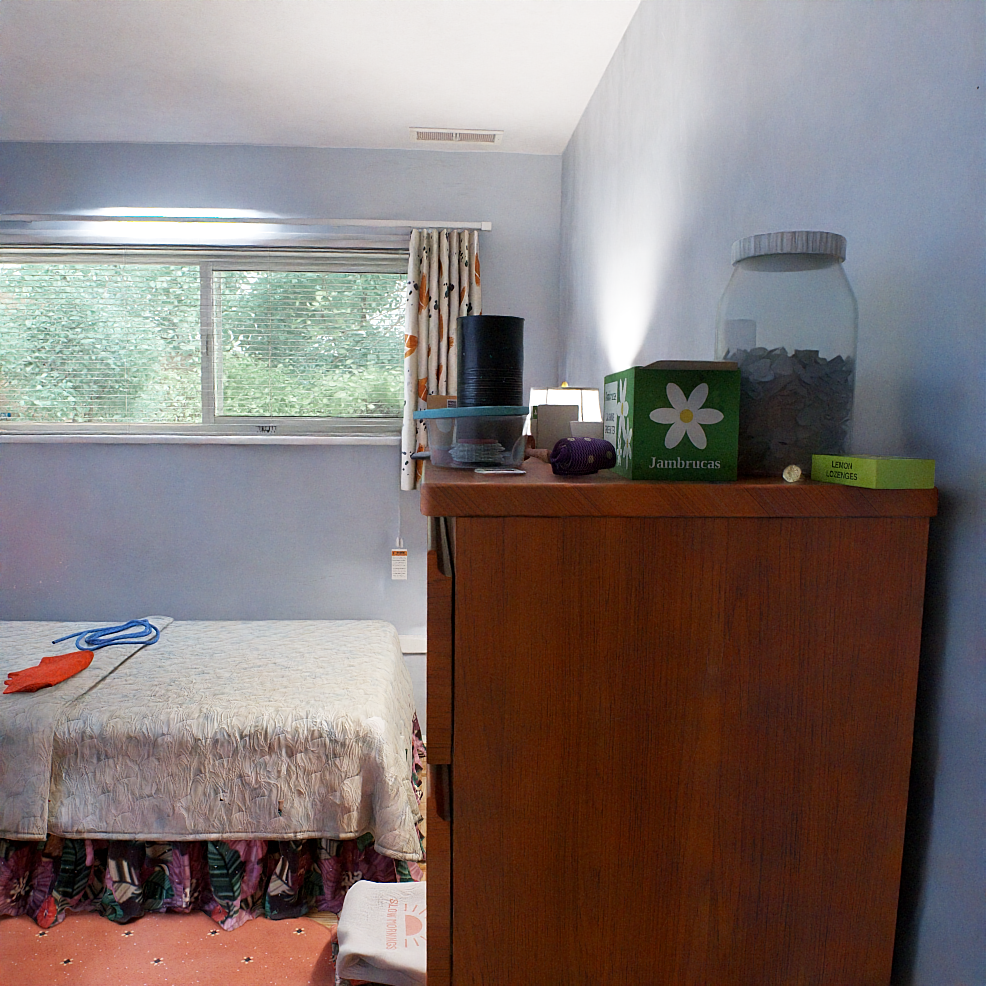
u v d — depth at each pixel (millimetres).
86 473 3012
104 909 2032
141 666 2454
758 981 777
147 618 2929
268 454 3056
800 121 1068
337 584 3125
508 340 1146
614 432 859
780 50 1126
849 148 942
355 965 1650
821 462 765
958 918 734
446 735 728
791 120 1095
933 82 778
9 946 1872
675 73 1618
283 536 3091
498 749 733
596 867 752
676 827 754
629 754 743
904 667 755
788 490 725
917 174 808
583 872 752
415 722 3036
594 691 734
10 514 3006
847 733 758
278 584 3108
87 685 2221
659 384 749
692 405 751
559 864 749
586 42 2107
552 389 1995
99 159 2903
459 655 722
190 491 3048
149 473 3030
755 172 1221
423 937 1745
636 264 1934
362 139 2893
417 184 2998
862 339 918
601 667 733
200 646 2678
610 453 783
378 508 3108
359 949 1649
